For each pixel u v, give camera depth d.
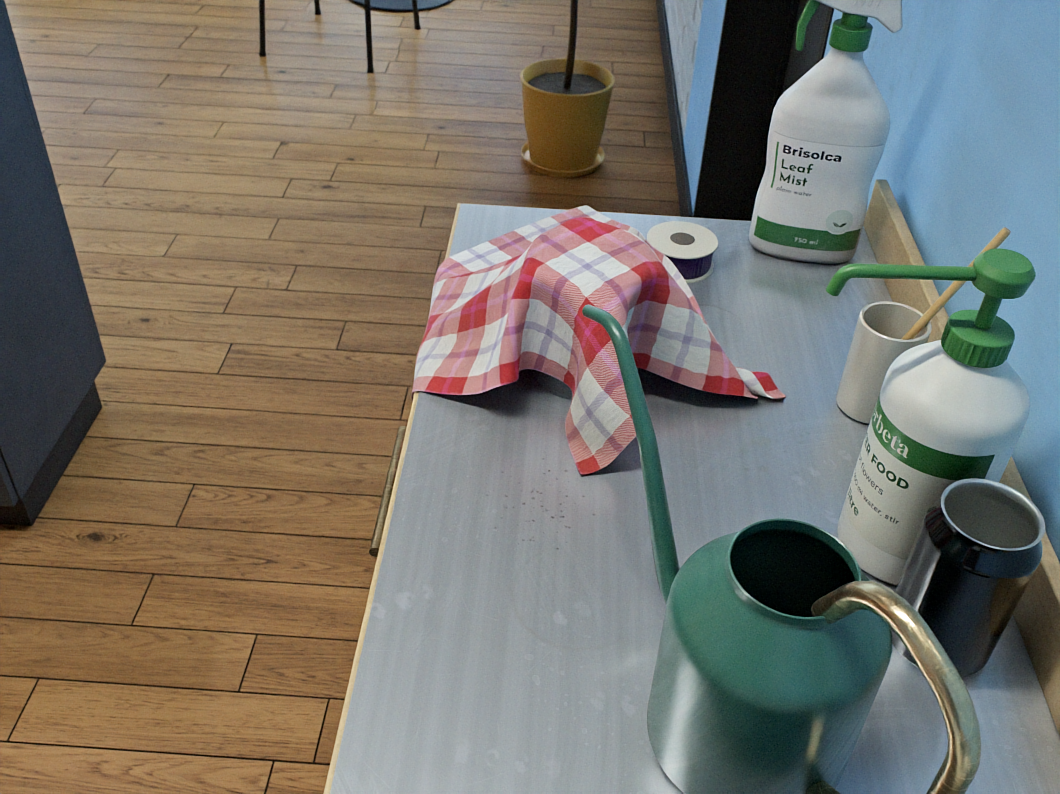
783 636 0.492
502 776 0.578
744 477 0.775
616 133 3.256
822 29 2.055
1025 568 0.576
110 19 3.850
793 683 0.491
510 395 0.839
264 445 2.074
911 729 0.612
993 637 0.613
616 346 0.627
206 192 2.863
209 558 1.839
